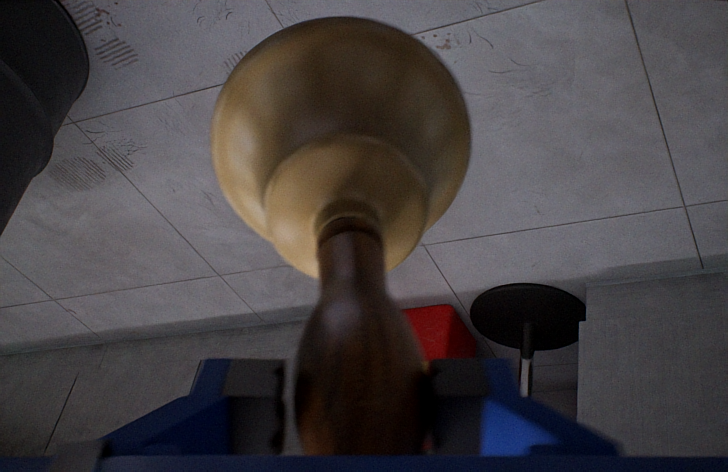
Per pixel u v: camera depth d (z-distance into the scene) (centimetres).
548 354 239.8
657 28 150.3
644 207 186.5
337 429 14.2
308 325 17.0
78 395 255.0
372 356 15.2
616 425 178.0
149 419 13.5
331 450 14.1
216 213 213.3
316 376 15.2
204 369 15.3
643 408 177.9
